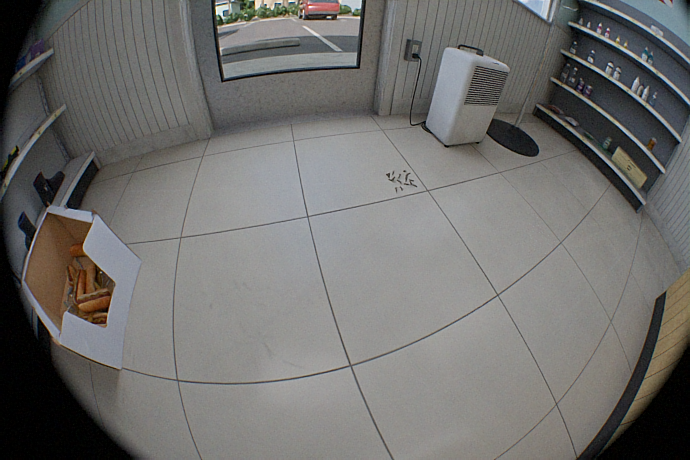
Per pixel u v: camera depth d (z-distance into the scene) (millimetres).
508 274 567
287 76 1008
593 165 1218
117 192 611
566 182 976
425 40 1029
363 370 371
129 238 483
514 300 499
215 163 835
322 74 1067
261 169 834
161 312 358
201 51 747
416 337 436
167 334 321
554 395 232
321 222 678
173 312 375
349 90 1182
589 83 1261
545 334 397
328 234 648
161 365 247
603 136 1245
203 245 551
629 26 571
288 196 744
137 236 501
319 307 480
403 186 834
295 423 249
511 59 1277
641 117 790
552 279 538
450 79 910
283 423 243
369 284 541
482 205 791
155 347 277
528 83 1504
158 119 781
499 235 684
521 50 1242
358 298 509
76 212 249
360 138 1059
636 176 846
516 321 448
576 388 214
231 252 555
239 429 199
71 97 372
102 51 398
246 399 269
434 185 854
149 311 344
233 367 322
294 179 810
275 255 573
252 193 735
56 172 372
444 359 390
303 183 799
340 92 1172
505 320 454
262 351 371
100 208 519
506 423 217
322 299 497
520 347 384
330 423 262
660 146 627
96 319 196
